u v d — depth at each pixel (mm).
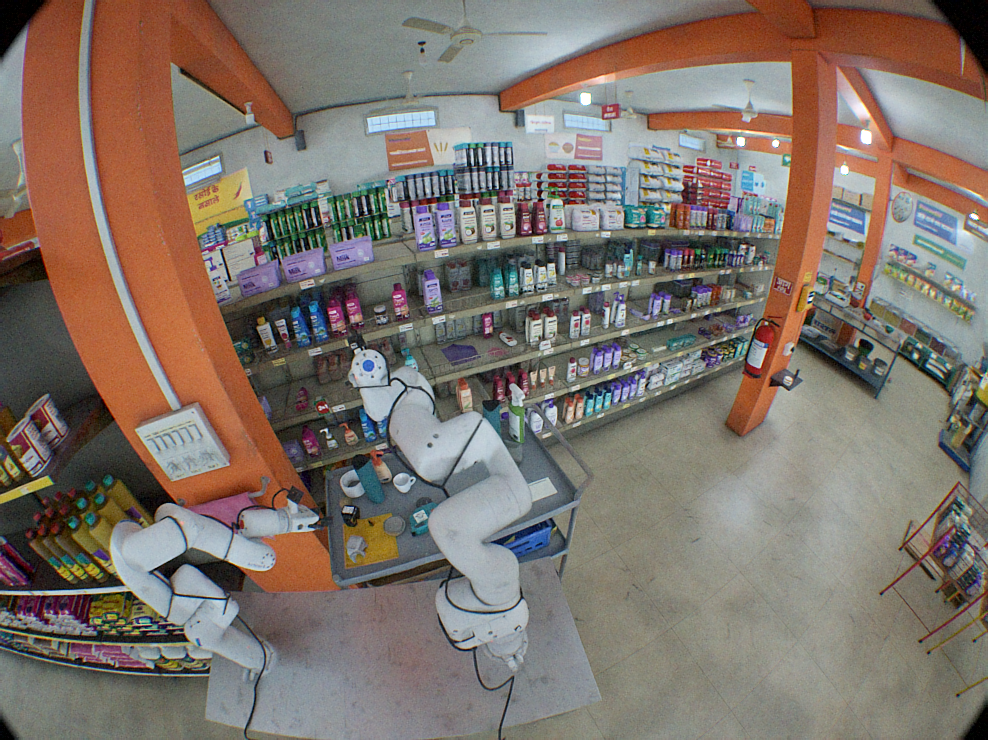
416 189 1895
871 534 1377
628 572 1699
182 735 725
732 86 2485
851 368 2846
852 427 2274
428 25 1257
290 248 1774
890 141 1469
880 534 1340
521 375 2212
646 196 2447
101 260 456
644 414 2809
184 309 635
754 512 1848
